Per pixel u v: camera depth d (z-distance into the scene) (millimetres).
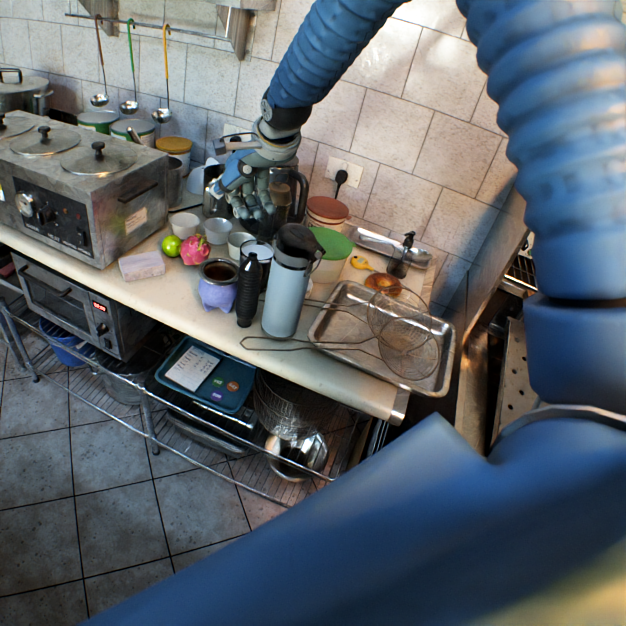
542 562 91
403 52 954
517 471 196
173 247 954
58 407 1496
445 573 127
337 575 149
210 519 1334
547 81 192
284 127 592
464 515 180
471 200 1131
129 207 879
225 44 1086
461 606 86
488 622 76
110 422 1515
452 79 954
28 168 762
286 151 652
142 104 1298
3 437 1330
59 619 961
